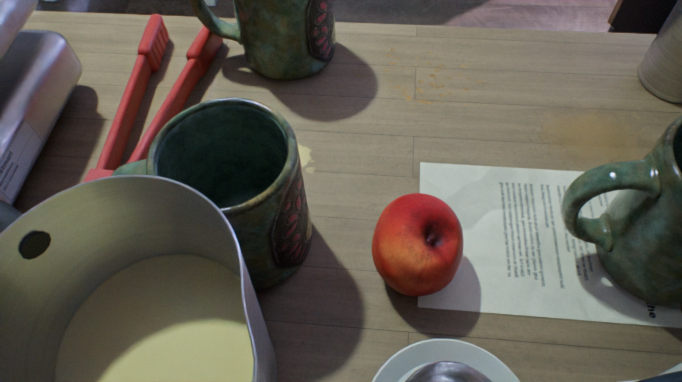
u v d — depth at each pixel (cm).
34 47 42.1
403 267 31.9
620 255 33.8
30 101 40.1
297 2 40.6
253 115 32.3
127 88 44.6
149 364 26.6
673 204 28.2
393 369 32.3
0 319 23.0
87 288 28.3
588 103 45.5
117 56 50.7
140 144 41.1
